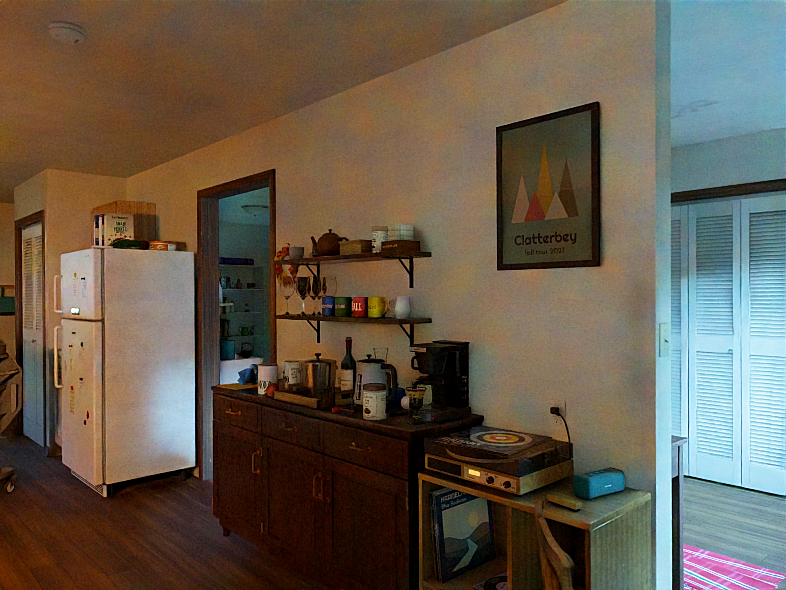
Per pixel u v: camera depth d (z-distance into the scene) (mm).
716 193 4264
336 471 2572
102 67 2868
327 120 3321
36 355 5569
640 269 2046
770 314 4066
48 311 5128
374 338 3048
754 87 3195
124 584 2854
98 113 3587
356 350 3153
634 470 2067
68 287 4384
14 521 3665
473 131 2570
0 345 4135
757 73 2992
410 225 2711
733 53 2741
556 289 2283
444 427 2366
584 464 2204
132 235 4555
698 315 4410
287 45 2623
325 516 2631
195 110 3535
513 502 1922
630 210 2070
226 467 3291
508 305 2445
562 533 2142
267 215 8170
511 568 1940
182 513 3778
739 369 4204
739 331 4202
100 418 4015
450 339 2675
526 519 1993
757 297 4127
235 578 2906
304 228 3490
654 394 2015
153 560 3110
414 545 2270
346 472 2522
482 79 2533
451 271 2667
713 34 2538
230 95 3273
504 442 2137
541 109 2325
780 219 4029
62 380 4515
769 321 4076
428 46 2640
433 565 2268
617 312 2107
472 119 2574
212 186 4288
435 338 2741
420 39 2568
